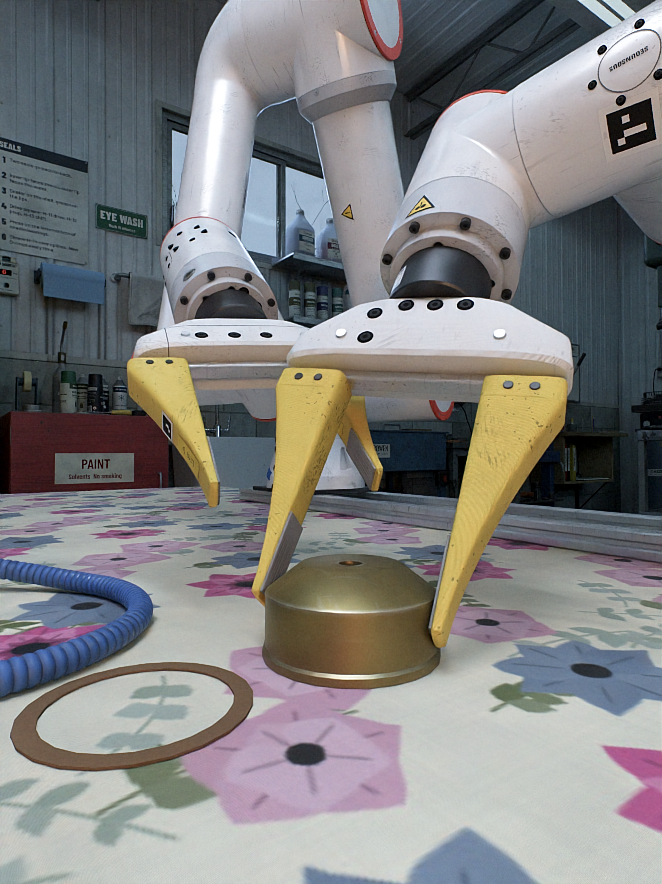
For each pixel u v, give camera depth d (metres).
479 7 3.197
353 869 0.104
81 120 2.728
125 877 0.103
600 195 0.320
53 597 0.301
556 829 0.116
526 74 3.754
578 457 5.062
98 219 2.750
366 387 0.286
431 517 0.571
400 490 3.752
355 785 0.130
